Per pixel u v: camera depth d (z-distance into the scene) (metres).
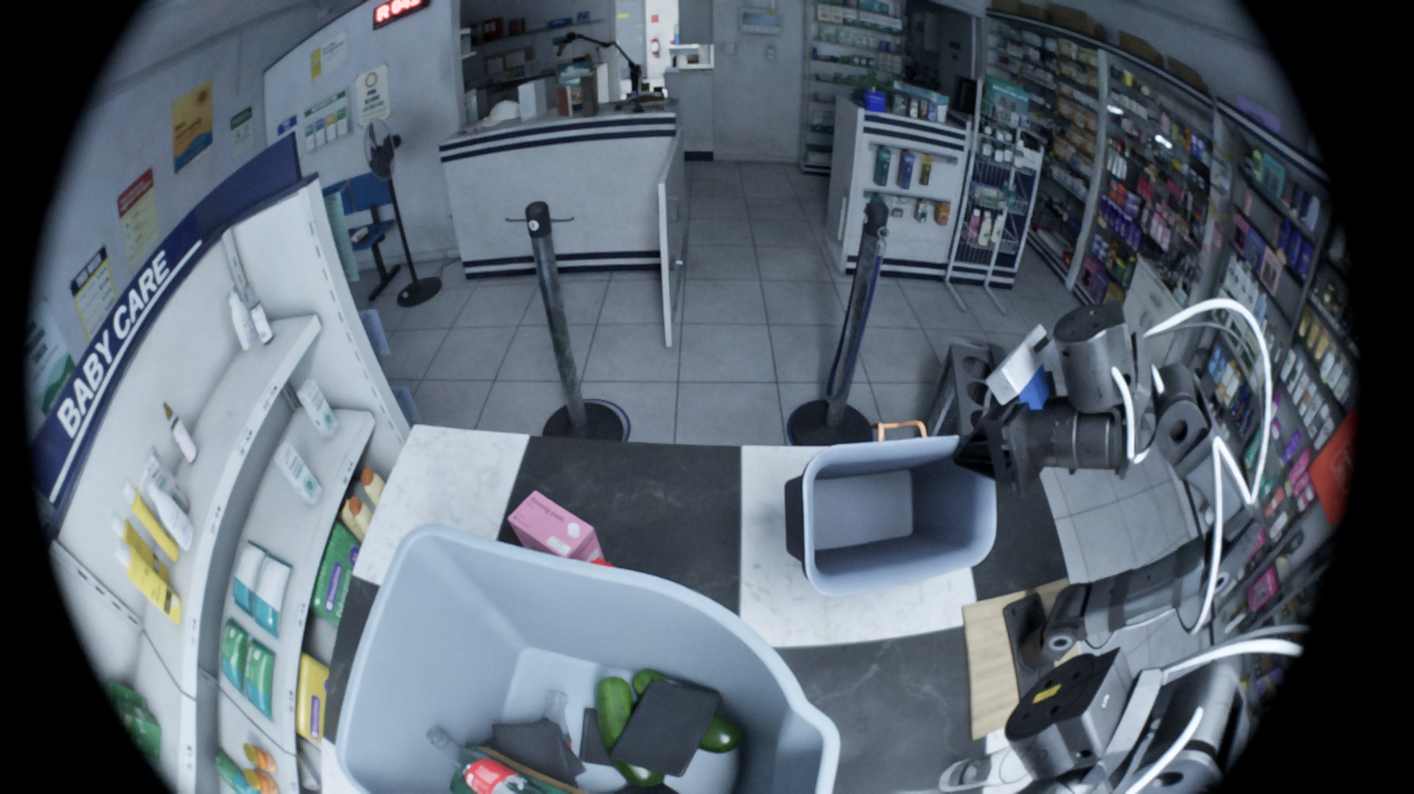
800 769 0.240
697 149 4.252
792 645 0.525
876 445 0.414
